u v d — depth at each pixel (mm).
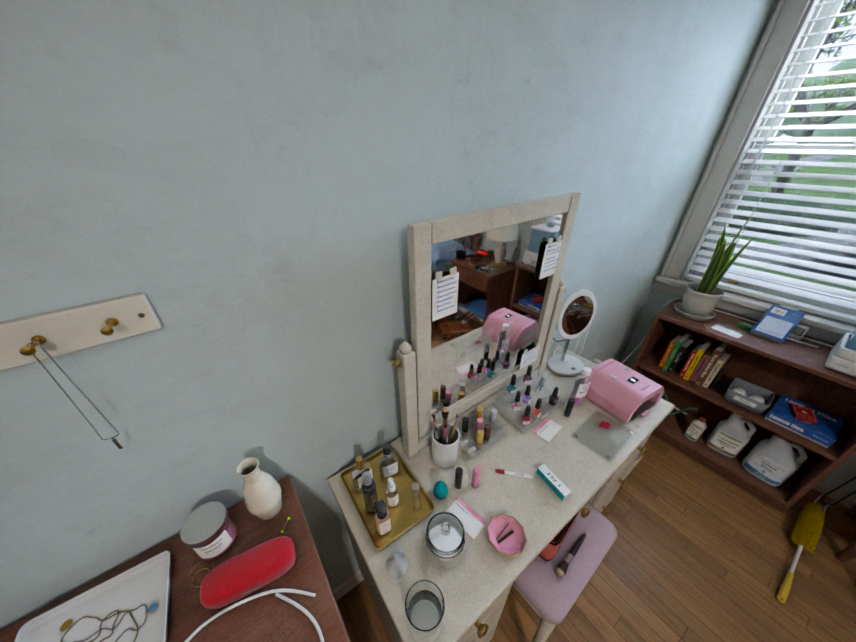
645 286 1787
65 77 338
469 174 712
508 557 696
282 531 654
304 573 595
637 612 1179
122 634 523
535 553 702
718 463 1612
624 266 1478
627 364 2148
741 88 1328
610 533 1014
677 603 1199
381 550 707
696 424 1686
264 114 451
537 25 648
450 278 690
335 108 500
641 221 1370
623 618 1166
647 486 1594
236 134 442
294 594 568
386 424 935
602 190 1073
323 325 660
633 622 1155
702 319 1521
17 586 532
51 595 572
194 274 486
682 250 1680
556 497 808
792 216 1378
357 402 821
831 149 1264
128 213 413
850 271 1288
